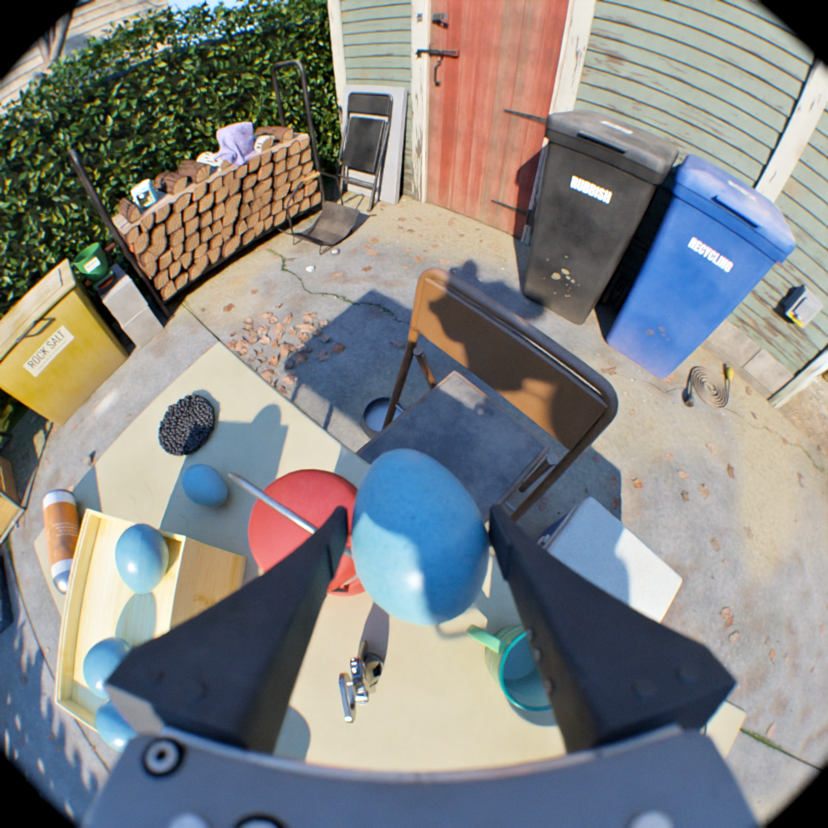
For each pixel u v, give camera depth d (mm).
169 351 1550
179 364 1503
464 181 1935
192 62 1108
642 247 1510
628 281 1557
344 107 1852
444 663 360
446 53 1253
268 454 498
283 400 547
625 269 1676
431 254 1910
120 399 1398
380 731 313
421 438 808
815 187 641
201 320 1657
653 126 1015
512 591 103
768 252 693
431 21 1135
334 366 1485
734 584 973
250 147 1458
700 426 1349
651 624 61
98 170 1107
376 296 1714
